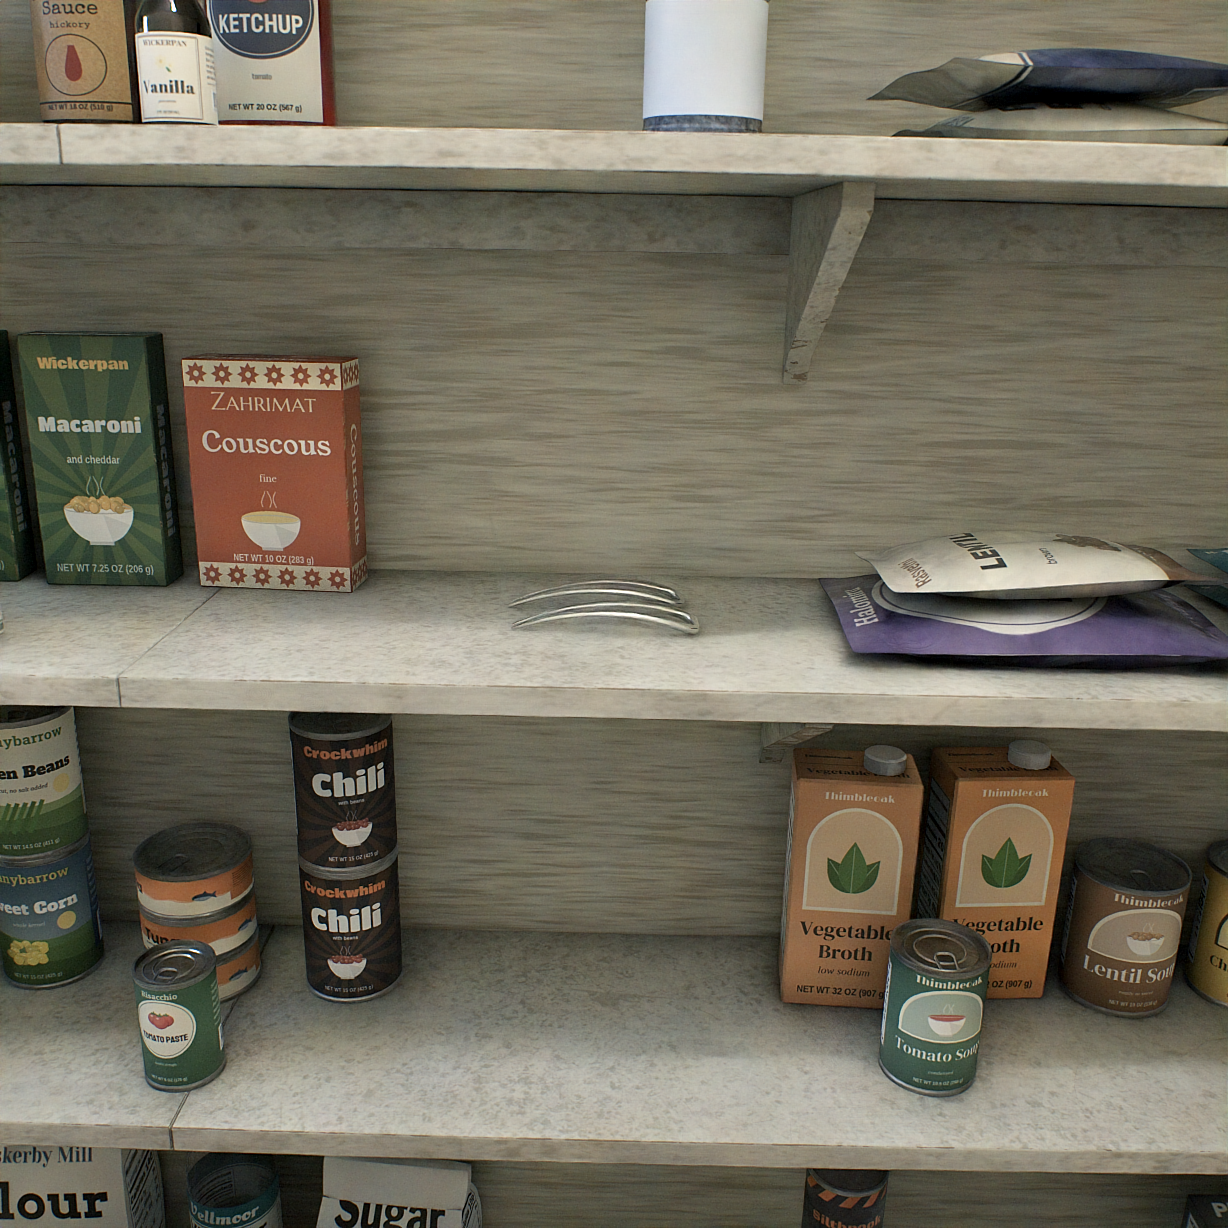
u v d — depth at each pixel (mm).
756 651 751
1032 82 636
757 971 967
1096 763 968
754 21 695
